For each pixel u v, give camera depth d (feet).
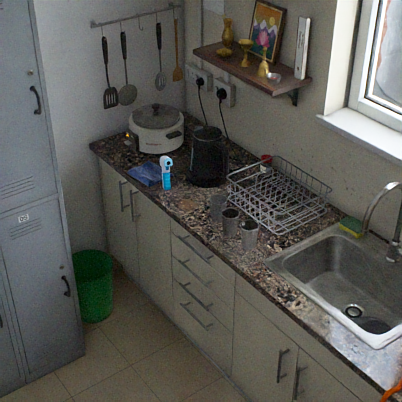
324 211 8.614
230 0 8.987
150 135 9.516
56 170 8.158
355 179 8.212
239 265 7.742
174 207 8.708
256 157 9.733
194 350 10.225
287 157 9.170
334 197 8.655
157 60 10.142
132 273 10.876
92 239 11.094
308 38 8.020
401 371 6.434
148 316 10.830
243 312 8.255
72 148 9.971
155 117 9.578
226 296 8.475
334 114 8.298
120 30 9.496
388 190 6.948
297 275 8.133
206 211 8.630
